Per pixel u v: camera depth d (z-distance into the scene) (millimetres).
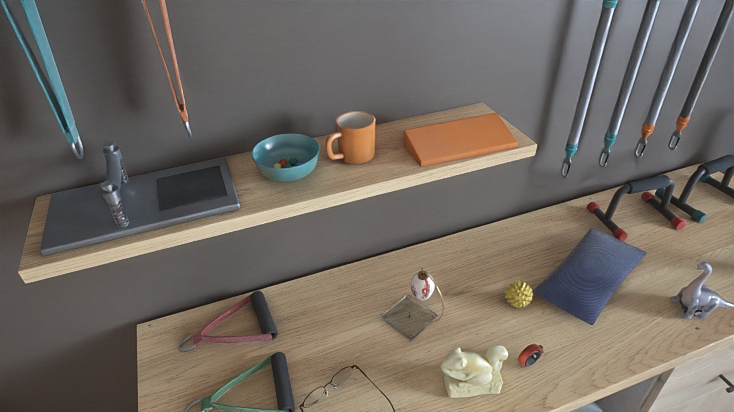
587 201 1393
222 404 914
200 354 1029
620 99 1181
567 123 1241
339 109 988
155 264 1043
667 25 1172
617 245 1197
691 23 1111
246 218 813
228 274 1130
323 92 954
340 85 958
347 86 965
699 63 1288
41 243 754
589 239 1217
